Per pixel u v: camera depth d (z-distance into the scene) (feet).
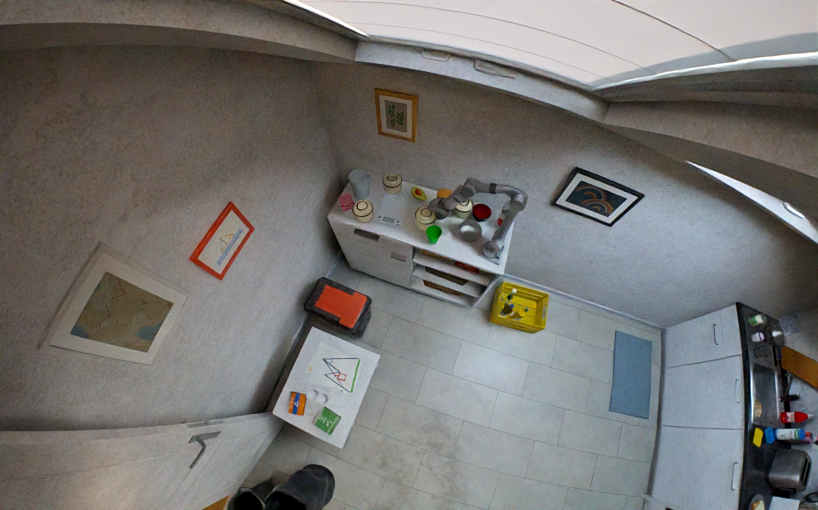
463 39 1.837
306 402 4.680
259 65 2.918
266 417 4.622
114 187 1.799
